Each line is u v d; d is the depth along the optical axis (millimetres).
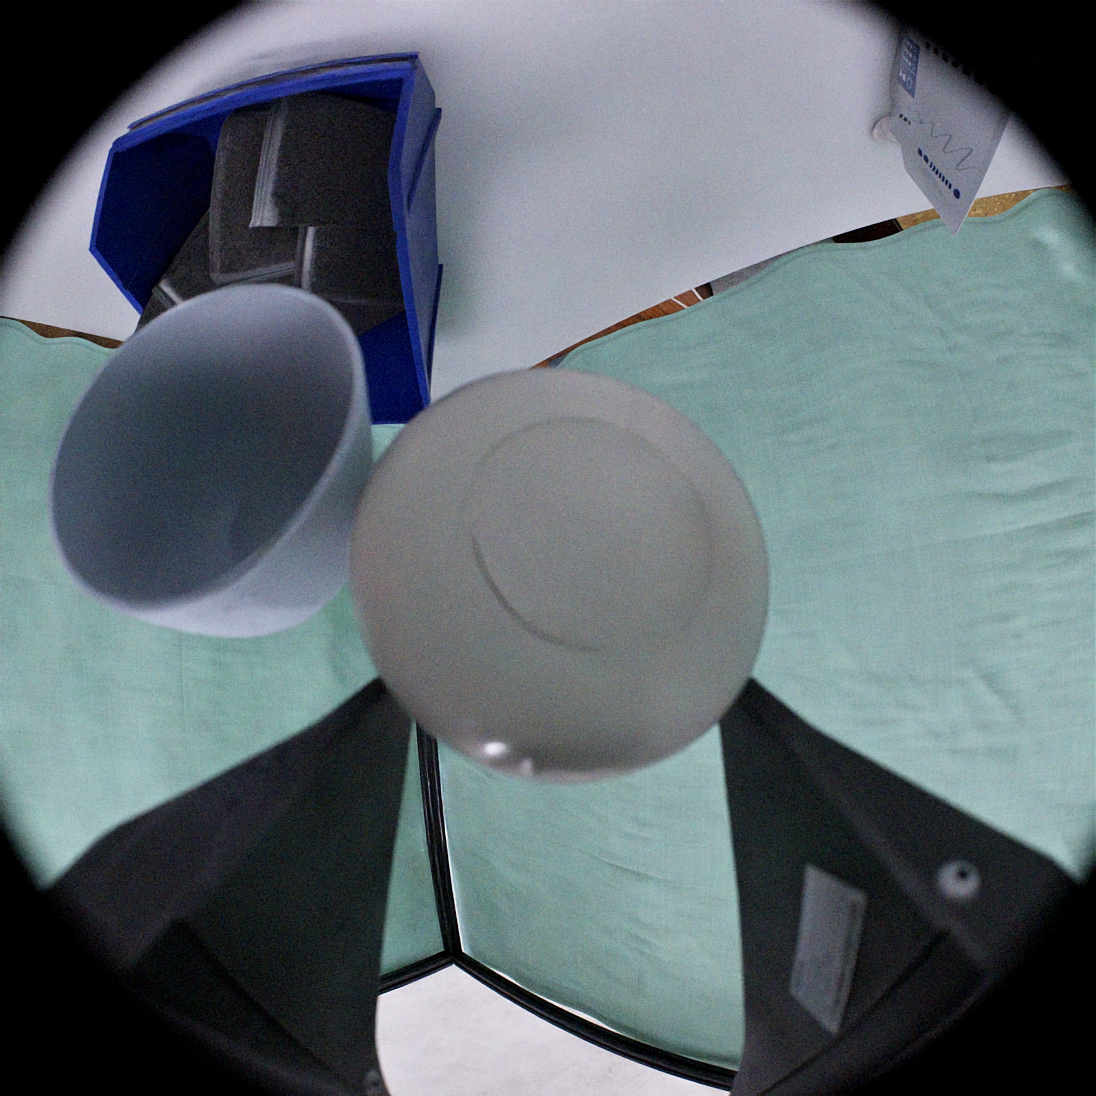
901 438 252
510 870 445
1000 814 169
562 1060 672
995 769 181
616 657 64
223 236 155
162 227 145
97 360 294
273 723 420
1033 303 180
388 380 340
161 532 89
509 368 502
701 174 242
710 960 277
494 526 66
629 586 67
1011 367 197
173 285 152
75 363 267
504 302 388
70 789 209
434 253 289
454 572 62
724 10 111
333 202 180
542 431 74
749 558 75
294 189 156
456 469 68
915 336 253
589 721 60
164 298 153
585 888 388
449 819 524
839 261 284
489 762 60
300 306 77
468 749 60
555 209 281
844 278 281
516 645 61
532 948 409
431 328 314
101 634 283
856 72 127
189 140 132
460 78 164
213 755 349
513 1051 709
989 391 214
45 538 246
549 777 61
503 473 69
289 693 440
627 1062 647
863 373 270
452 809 521
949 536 229
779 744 61
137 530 79
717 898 293
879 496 261
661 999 289
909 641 236
